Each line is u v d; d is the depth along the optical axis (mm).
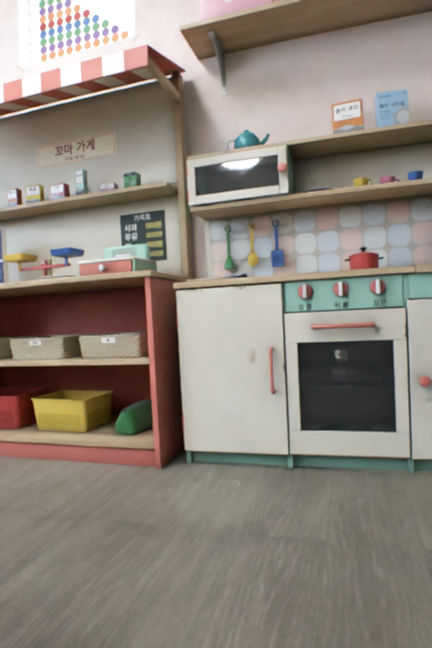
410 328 1174
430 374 1164
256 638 617
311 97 1568
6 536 957
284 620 652
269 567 796
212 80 1673
